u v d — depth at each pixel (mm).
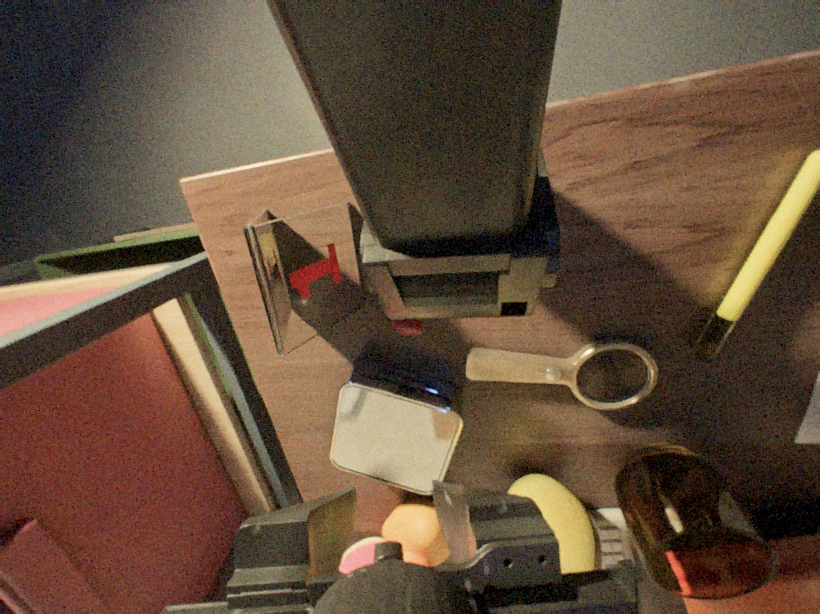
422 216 106
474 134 80
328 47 66
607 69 803
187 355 464
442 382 315
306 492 416
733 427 286
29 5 974
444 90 71
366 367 313
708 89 205
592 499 342
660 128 216
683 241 239
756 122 207
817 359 253
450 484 188
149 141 1068
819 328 245
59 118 1092
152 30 943
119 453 386
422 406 290
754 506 312
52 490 322
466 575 125
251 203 284
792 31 722
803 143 206
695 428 292
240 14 891
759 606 282
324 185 268
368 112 77
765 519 306
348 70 69
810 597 269
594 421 307
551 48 67
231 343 483
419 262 120
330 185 267
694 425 291
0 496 286
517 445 332
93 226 1229
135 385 413
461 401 305
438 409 289
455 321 293
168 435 449
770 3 711
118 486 381
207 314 451
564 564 256
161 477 432
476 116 76
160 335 456
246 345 343
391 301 146
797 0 702
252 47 916
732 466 300
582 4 766
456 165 88
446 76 69
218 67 950
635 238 243
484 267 120
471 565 125
